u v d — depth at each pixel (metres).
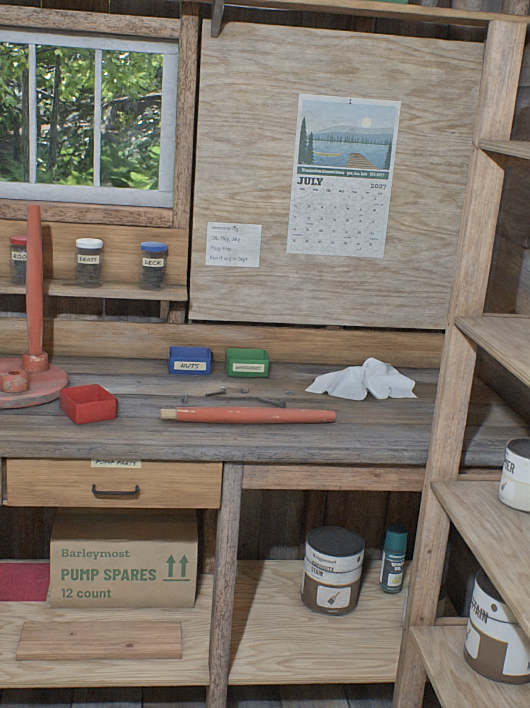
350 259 2.426
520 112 2.333
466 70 2.300
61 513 2.448
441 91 2.310
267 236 2.379
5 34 2.221
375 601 2.527
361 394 2.277
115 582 2.373
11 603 2.386
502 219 2.423
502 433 2.089
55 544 2.318
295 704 2.396
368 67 2.270
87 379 2.242
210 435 1.947
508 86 1.651
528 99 2.288
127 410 2.056
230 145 2.292
